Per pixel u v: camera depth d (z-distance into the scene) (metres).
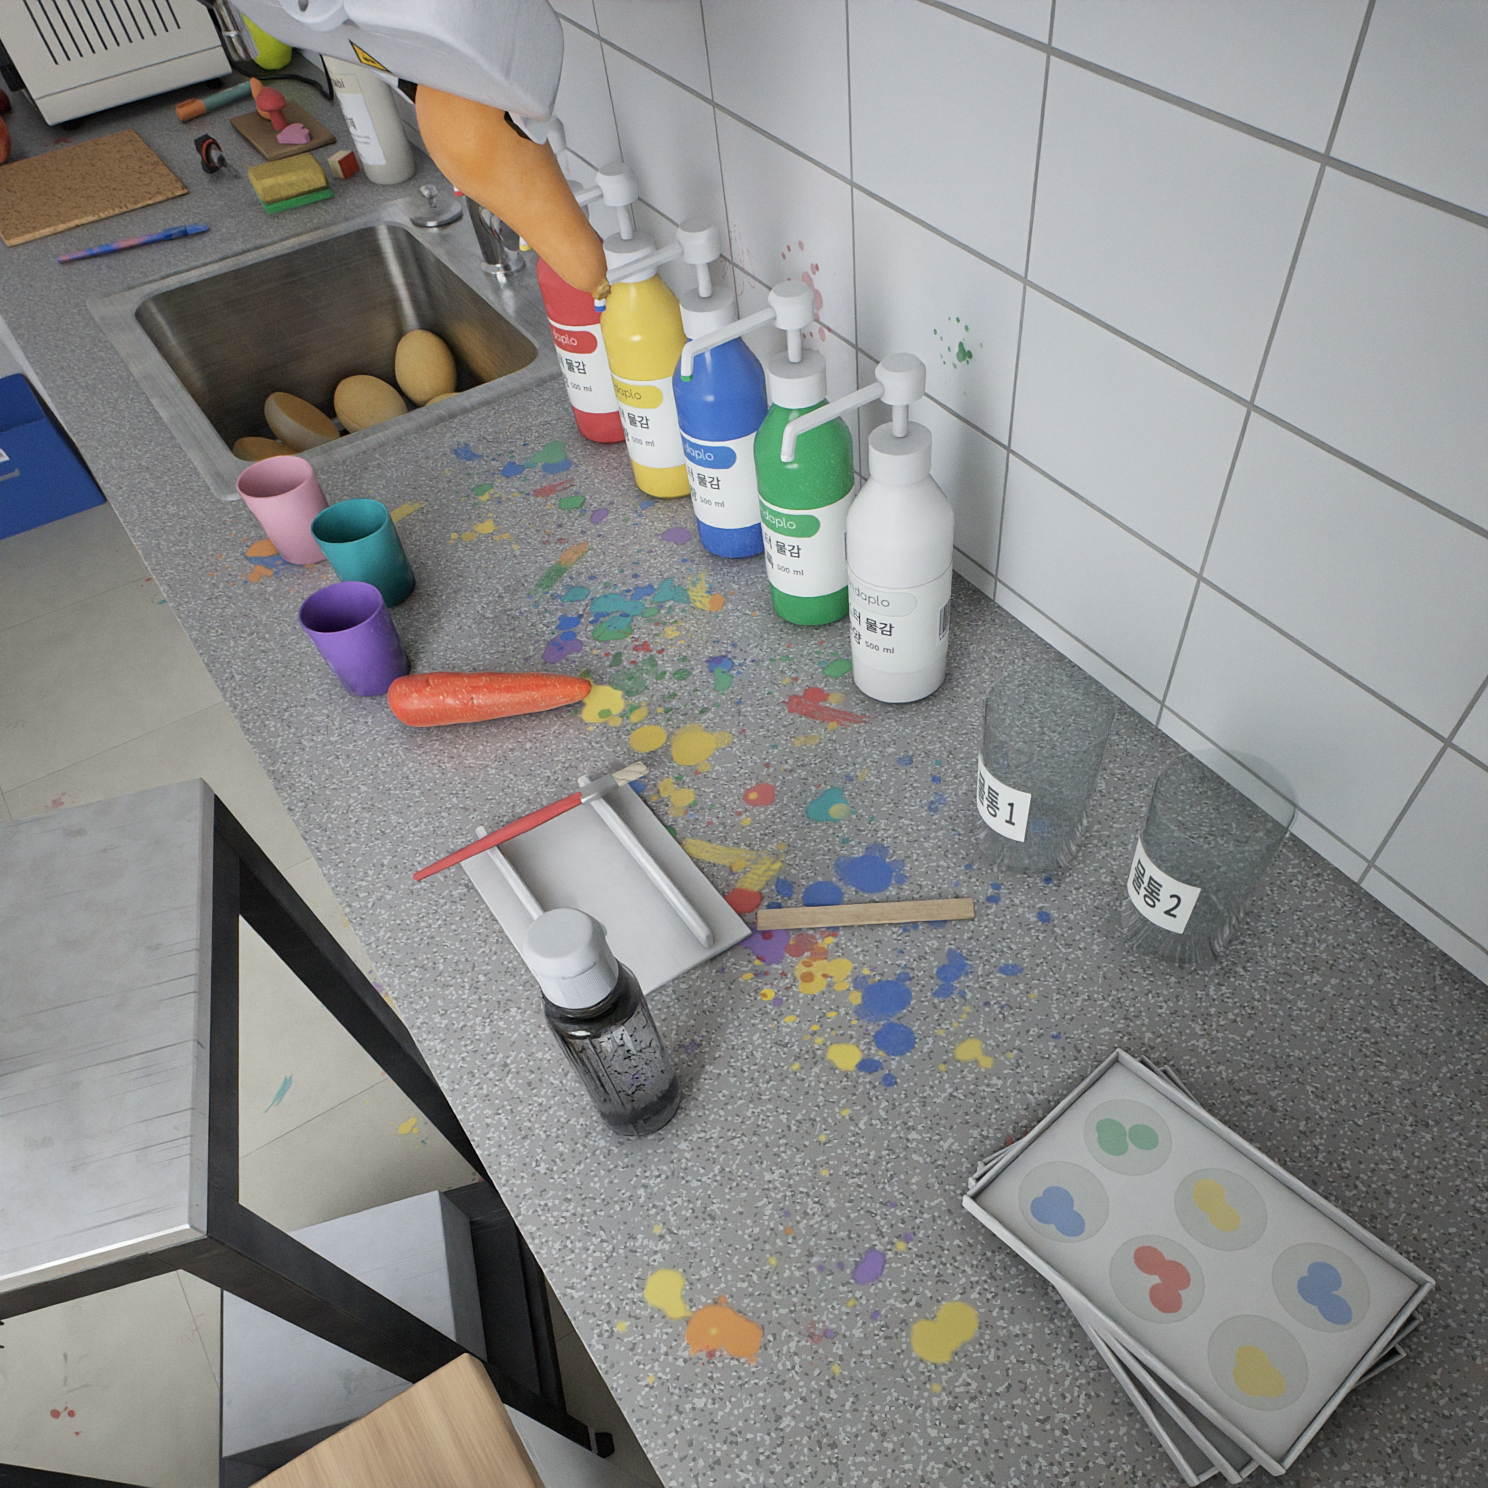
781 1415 0.513
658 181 0.905
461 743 0.773
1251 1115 0.579
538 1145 0.597
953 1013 0.625
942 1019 0.623
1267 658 0.620
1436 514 0.491
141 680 2.234
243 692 0.819
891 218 0.690
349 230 1.229
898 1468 0.497
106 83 1.408
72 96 1.400
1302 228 0.475
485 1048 0.633
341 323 1.283
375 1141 1.622
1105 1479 0.489
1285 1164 0.563
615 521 0.905
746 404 0.760
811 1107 0.599
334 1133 1.634
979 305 0.664
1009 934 0.652
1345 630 0.565
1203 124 0.488
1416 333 0.458
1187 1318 0.496
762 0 0.687
